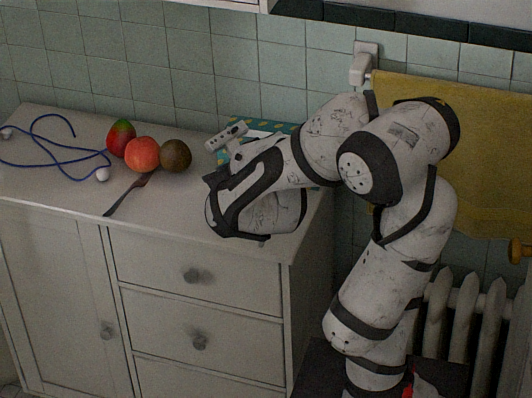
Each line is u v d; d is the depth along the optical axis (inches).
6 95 99.77
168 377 96.72
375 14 79.71
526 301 78.45
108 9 88.49
